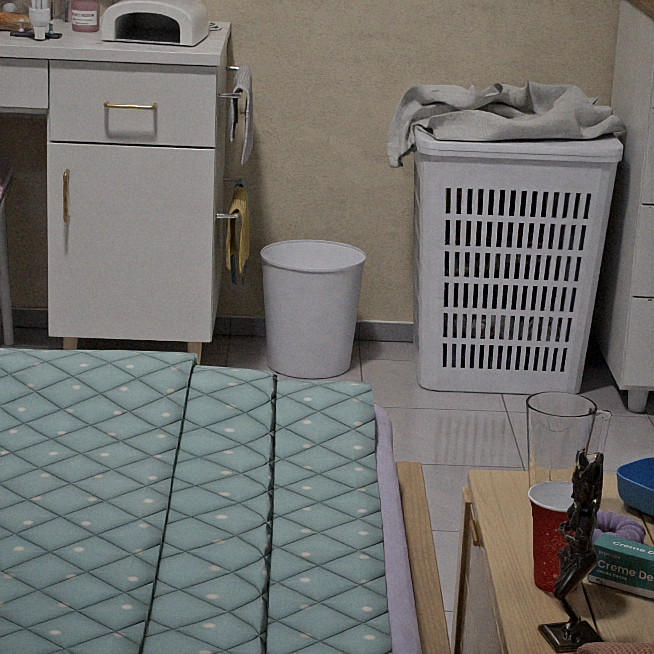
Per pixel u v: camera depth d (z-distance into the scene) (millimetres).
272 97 3967
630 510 2130
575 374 3825
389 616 1617
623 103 3807
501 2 3903
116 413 1979
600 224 3697
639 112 3624
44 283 4105
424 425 3634
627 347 3675
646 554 1903
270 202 4047
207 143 3544
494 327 3829
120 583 1581
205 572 1644
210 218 3595
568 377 3823
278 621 1582
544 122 3627
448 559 3021
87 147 3544
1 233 3904
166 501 1760
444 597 2882
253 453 1933
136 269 3629
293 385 2126
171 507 1782
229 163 4016
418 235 3793
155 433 1934
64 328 3669
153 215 3592
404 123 3774
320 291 3791
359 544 1745
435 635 1805
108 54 3473
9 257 4083
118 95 3510
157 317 3663
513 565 1968
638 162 3614
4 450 1876
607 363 3879
